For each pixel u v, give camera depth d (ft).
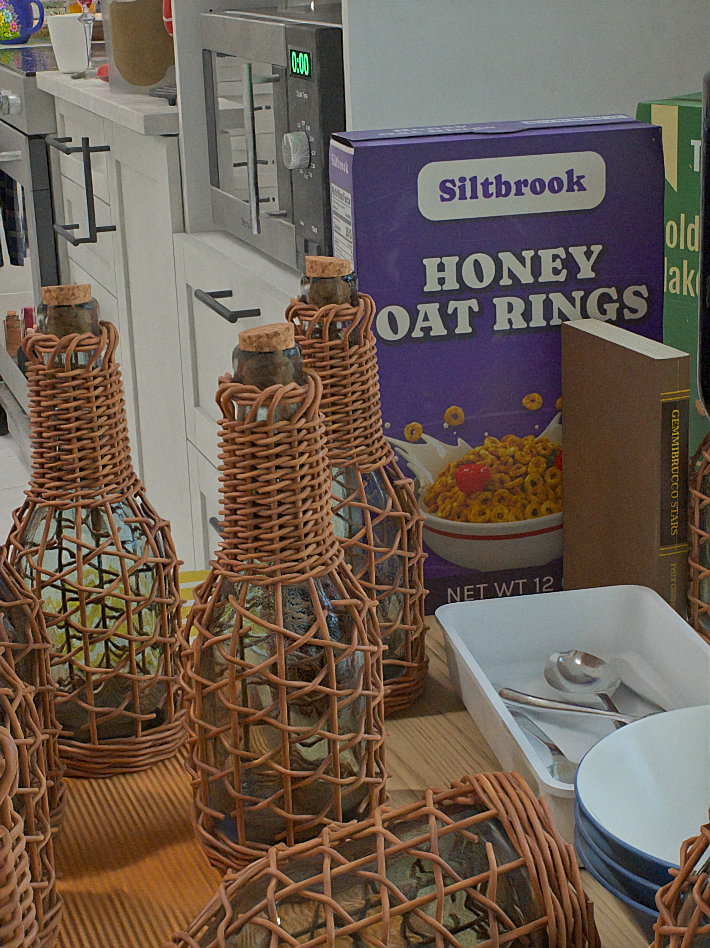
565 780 2.887
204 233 8.353
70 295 2.889
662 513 3.322
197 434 8.474
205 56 8.029
